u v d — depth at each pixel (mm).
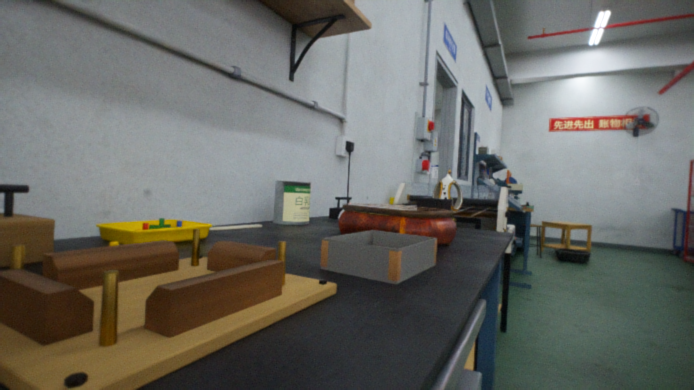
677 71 6652
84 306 240
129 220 764
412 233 721
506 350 2165
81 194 681
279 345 266
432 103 2859
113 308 226
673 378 1925
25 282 241
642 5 4899
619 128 7139
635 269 5022
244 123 1048
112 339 227
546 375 1885
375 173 1920
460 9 3608
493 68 5816
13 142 589
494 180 4040
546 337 2400
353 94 1647
